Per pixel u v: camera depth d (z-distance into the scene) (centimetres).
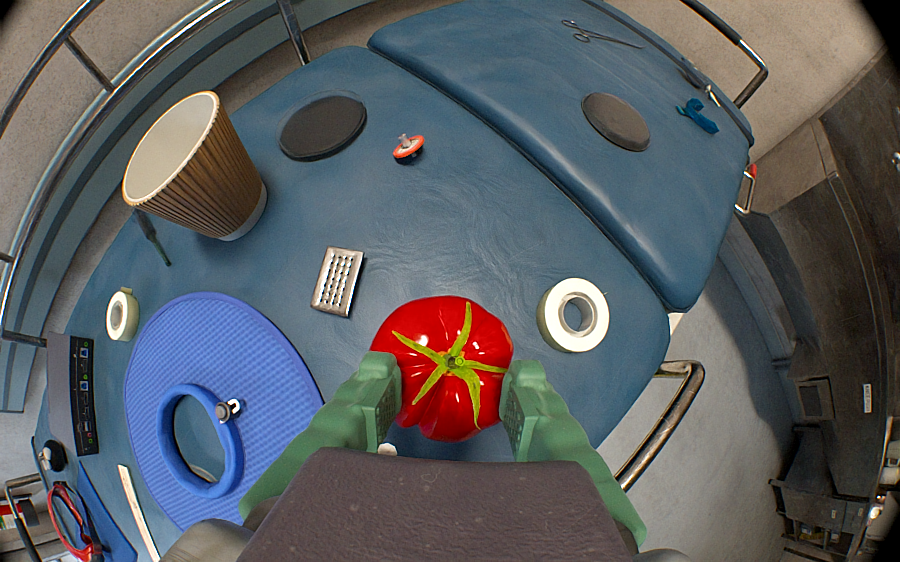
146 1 11.1
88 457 15.9
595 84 28.8
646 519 79.5
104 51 11.3
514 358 21.0
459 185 24.4
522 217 23.9
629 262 23.7
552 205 24.4
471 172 24.8
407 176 24.5
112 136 21.2
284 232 23.2
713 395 91.7
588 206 25.9
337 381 20.5
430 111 26.5
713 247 23.8
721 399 91.0
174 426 18.8
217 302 21.1
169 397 17.6
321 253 22.8
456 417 13.9
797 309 49.4
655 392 93.3
